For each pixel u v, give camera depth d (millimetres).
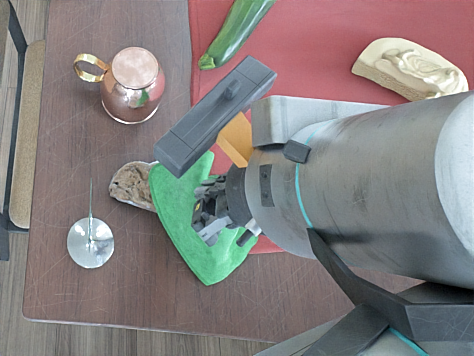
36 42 1139
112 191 689
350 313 285
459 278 276
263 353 291
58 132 743
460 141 257
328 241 350
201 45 789
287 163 378
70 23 816
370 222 303
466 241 253
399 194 280
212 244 512
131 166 707
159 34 801
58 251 678
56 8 828
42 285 663
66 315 648
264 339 631
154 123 743
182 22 808
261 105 417
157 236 680
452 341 261
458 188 252
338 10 804
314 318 638
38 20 1695
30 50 1131
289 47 782
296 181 363
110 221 690
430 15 794
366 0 809
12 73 1621
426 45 775
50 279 665
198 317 642
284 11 807
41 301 655
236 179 469
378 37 783
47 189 711
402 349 268
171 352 1299
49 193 708
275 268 661
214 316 642
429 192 264
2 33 942
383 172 291
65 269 669
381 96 746
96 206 699
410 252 289
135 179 697
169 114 747
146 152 726
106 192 706
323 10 805
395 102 742
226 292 652
